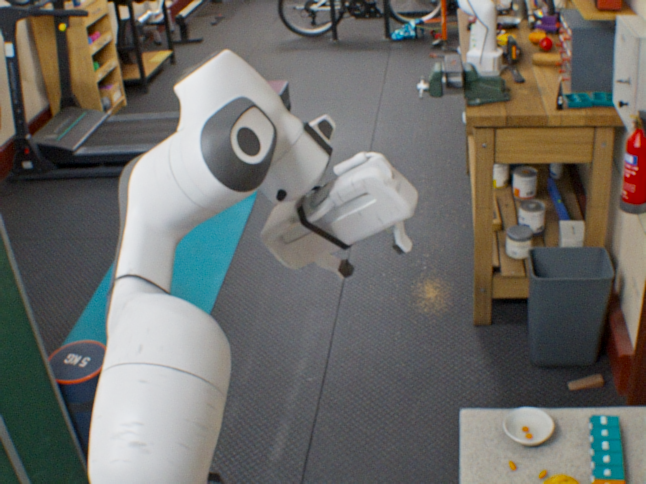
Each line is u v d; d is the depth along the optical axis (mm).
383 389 2836
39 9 4208
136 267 780
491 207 2833
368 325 3181
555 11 3522
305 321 3245
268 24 7492
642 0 2323
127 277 767
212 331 667
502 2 4099
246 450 2628
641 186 2280
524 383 2781
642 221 2468
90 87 5307
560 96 2587
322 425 2703
